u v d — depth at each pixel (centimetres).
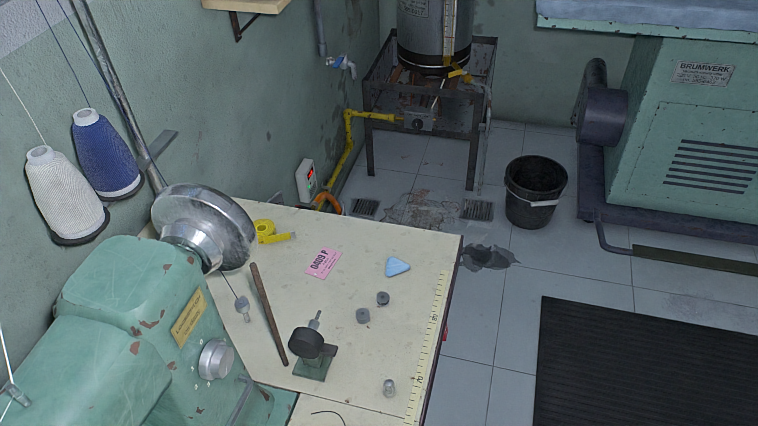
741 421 138.5
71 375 40.1
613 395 145.1
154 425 57.0
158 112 95.1
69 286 45.2
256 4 99.0
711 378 147.4
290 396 67.7
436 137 235.2
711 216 181.4
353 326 75.2
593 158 208.2
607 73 214.6
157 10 90.6
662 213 184.9
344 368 70.5
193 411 53.3
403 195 208.5
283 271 83.1
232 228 55.0
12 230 70.2
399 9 180.5
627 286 172.2
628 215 184.9
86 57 77.5
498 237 190.2
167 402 51.9
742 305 165.2
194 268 48.3
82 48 76.5
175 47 96.8
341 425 64.9
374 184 214.0
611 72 213.9
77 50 75.7
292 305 78.3
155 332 44.3
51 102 72.9
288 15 140.0
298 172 161.1
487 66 217.2
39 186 60.8
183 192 53.9
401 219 198.9
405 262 83.4
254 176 135.9
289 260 84.7
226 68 114.7
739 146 161.4
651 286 171.8
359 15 198.2
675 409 141.6
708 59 147.4
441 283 80.0
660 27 127.0
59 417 38.1
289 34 142.4
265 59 131.4
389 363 70.8
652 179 177.6
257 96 130.5
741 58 144.9
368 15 209.2
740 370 149.1
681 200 180.4
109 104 83.3
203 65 106.2
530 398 146.2
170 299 45.5
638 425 139.1
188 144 105.6
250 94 126.9
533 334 160.8
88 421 39.3
